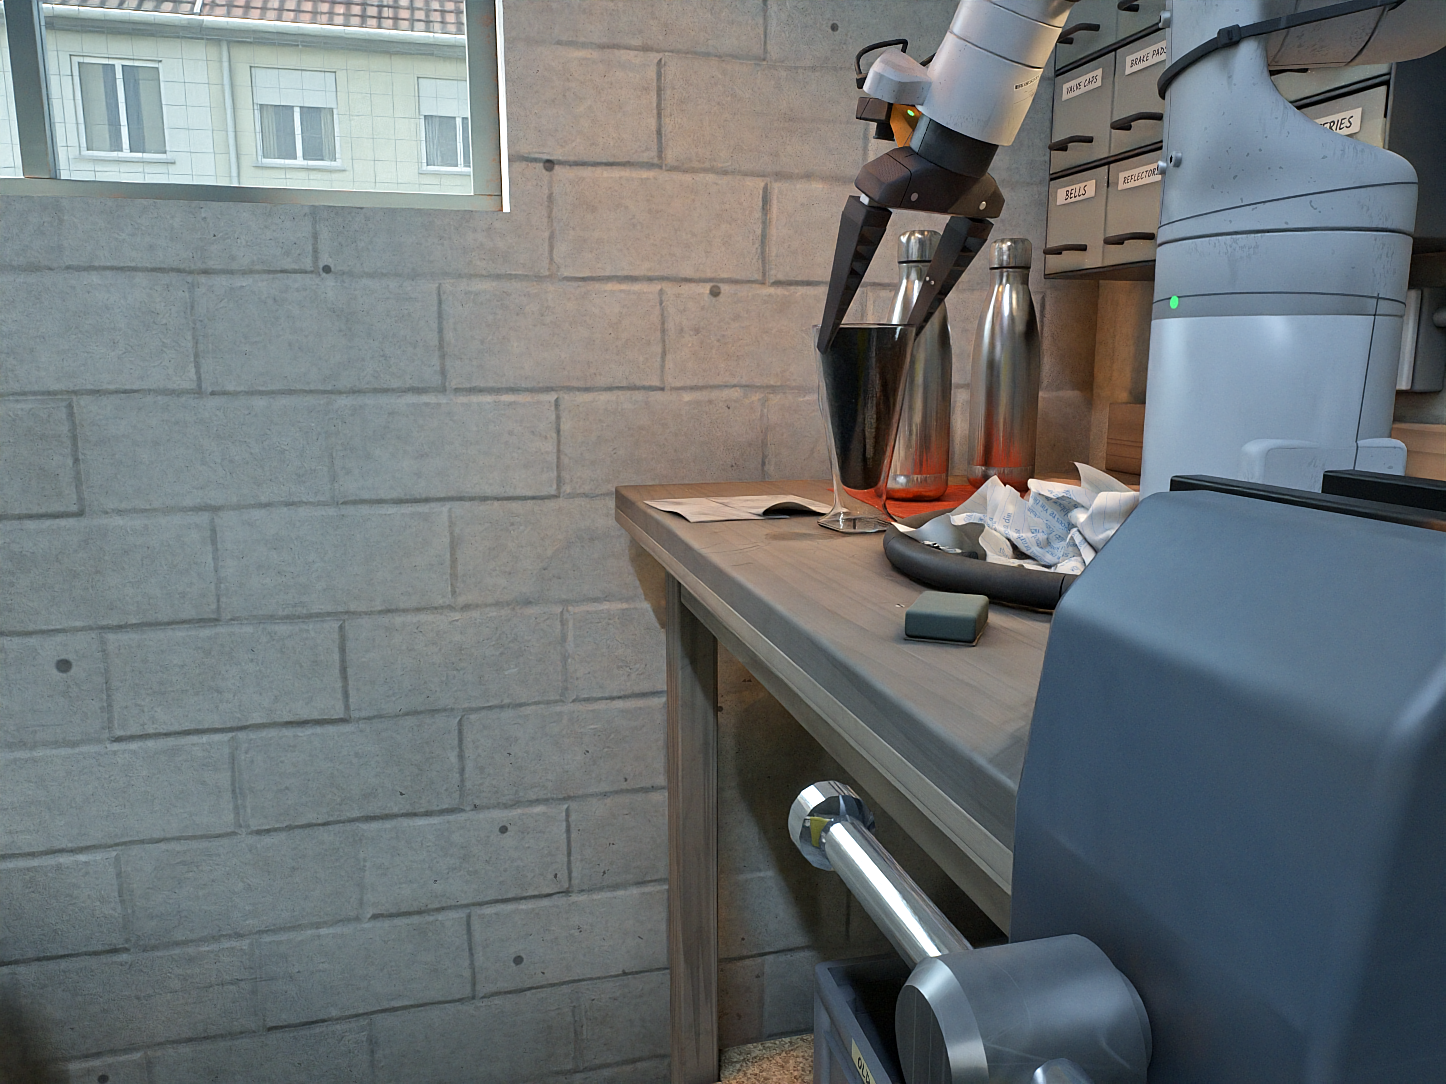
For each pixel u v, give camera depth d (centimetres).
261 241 111.2
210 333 111.5
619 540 126.7
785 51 121.9
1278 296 39.1
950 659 50.4
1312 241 38.5
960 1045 14.9
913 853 144.9
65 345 108.2
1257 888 14.0
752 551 78.2
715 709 115.6
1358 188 38.0
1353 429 39.7
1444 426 88.4
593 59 116.7
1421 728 12.4
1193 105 40.1
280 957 124.7
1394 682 12.8
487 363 119.3
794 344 128.2
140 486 112.2
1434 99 77.6
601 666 128.8
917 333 86.9
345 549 118.7
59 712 114.0
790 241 125.9
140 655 115.1
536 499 123.3
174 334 110.6
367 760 123.4
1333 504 17.2
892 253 129.4
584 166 118.4
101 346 109.1
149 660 115.4
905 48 79.4
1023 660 50.2
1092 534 63.2
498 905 130.6
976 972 15.7
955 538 69.1
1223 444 40.9
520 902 131.3
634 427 124.8
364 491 118.2
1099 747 17.5
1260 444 39.6
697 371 125.7
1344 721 13.1
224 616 116.6
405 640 122.2
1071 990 15.5
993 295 108.2
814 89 123.5
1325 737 13.3
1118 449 131.2
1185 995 15.2
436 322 117.1
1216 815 14.9
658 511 98.4
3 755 113.3
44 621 112.1
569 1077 137.1
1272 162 38.3
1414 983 12.9
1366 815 12.6
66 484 110.4
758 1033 143.4
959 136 72.8
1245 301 39.7
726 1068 125.7
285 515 116.5
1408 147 77.8
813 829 22.9
